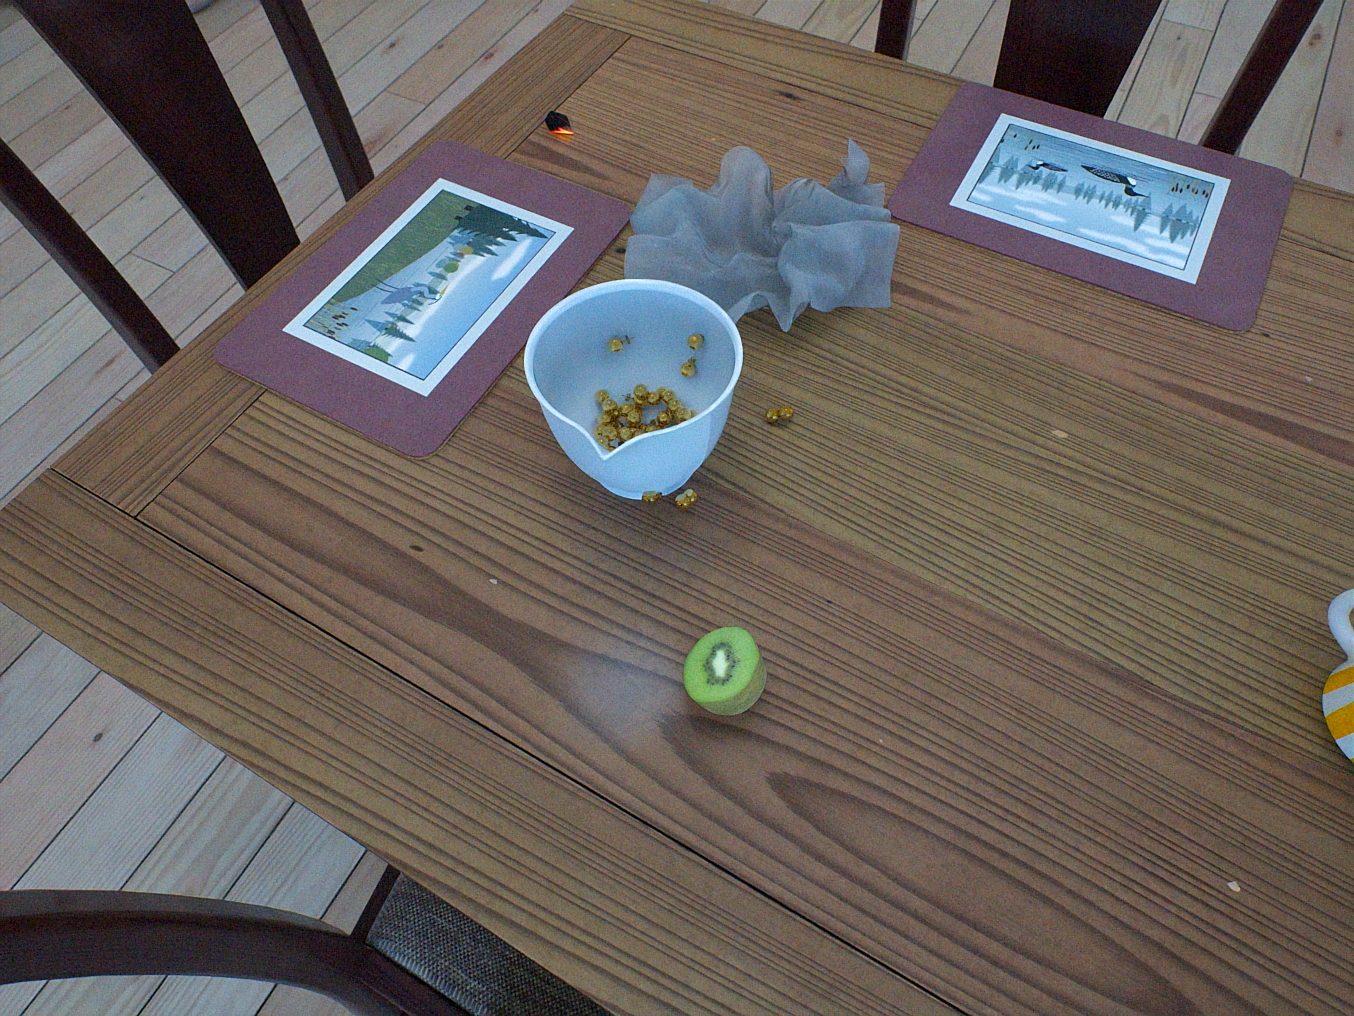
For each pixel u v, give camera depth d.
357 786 0.576
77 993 1.189
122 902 0.510
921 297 0.796
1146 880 0.538
